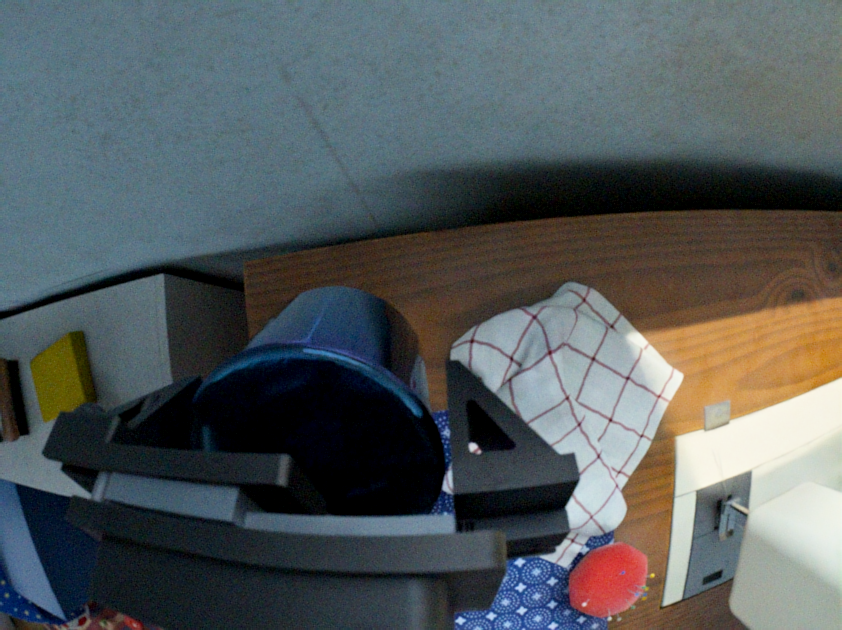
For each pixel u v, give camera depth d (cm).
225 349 61.2
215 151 23.7
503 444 11.1
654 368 27.4
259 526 7.5
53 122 14.1
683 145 29.0
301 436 11.5
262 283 30.8
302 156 27.4
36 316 48.1
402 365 13.4
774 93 17.8
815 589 10.6
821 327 27.3
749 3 10.5
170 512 7.2
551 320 26.1
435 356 29.8
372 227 48.7
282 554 6.4
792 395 27.4
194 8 11.2
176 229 36.6
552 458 9.8
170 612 5.6
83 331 47.1
